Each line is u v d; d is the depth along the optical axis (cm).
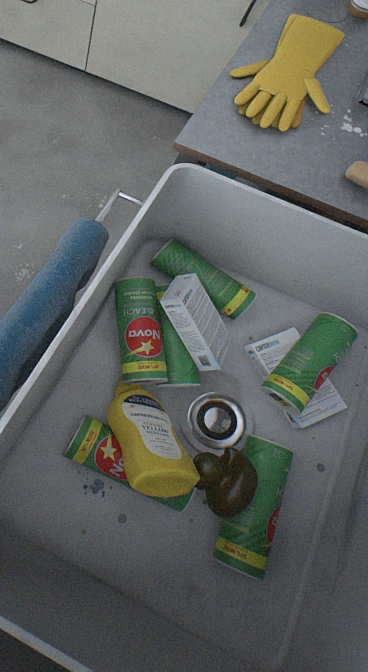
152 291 90.1
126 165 176.7
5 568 60.4
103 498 78.8
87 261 78.7
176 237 100.9
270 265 94.0
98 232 79.7
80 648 50.2
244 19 133.1
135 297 88.3
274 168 81.8
